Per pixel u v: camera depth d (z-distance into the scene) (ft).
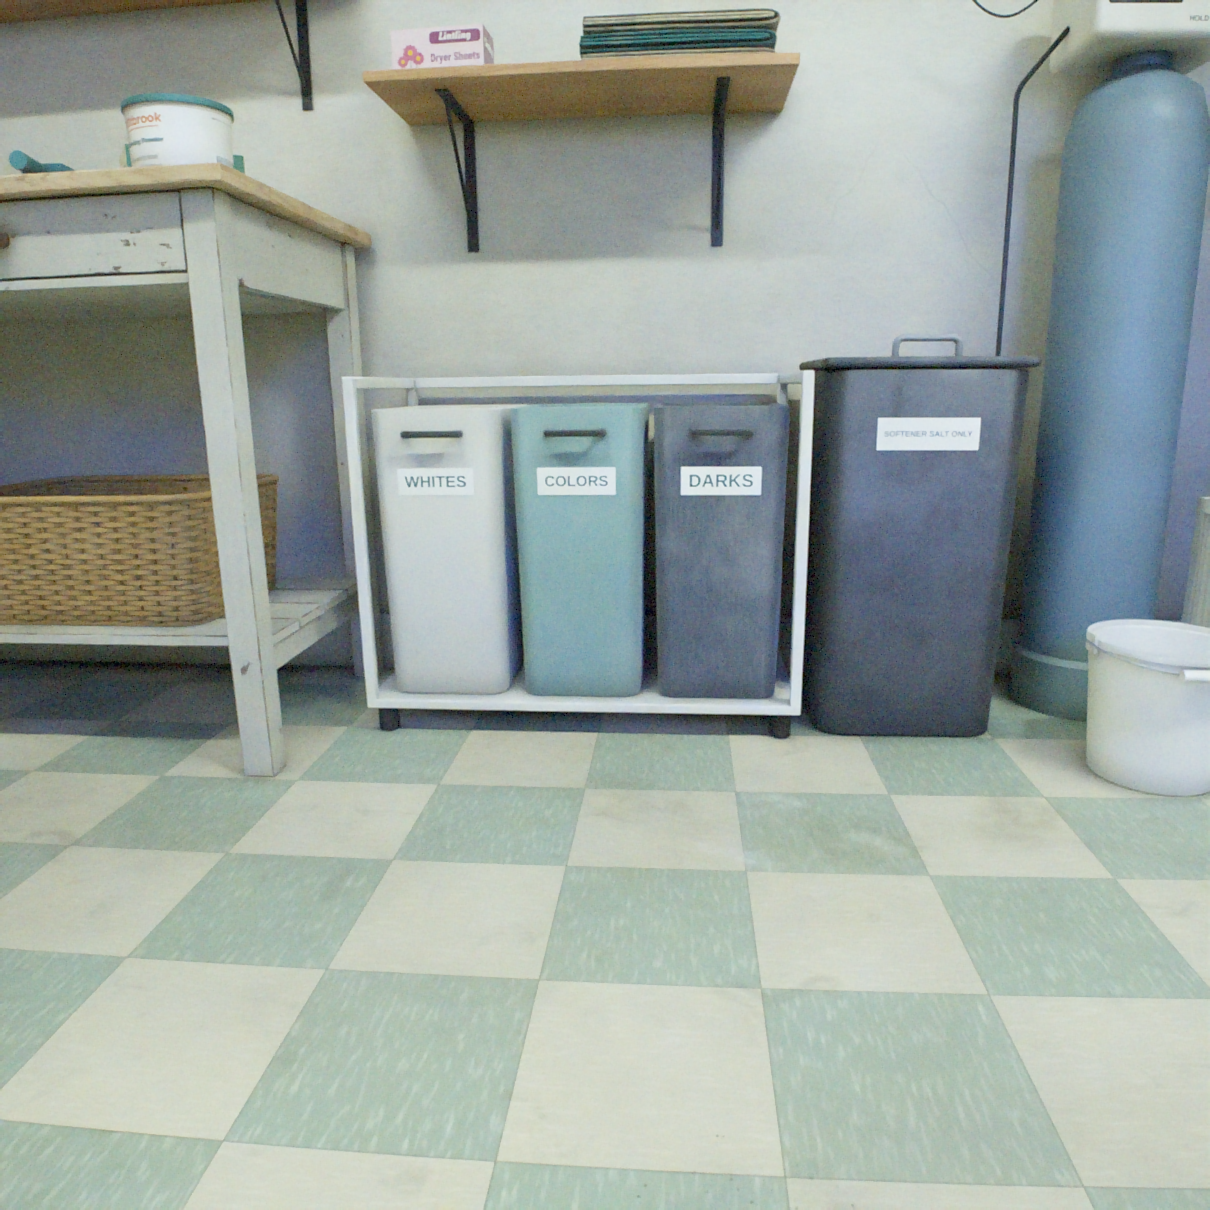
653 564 6.157
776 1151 2.307
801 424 4.589
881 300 5.626
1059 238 4.956
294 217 4.701
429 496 4.920
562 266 5.730
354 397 4.754
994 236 5.479
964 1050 2.650
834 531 4.809
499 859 3.797
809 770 4.638
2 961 3.099
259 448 6.179
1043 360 5.633
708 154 5.499
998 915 3.334
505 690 5.249
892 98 5.337
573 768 4.701
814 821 4.093
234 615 4.418
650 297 5.734
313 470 6.186
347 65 5.533
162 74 5.627
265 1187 2.205
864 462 4.674
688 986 2.970
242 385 4.245
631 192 5.588
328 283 5.334
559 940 3.231
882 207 5.492
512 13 5.388
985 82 5.273
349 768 4.725
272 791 4.457
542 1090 2.527
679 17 4.736
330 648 6.435
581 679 5.126
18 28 5.621
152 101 3.967
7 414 6.264
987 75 5.263
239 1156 2.298
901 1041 2.695
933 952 3.124
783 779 4.537
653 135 5.497
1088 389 4.874
